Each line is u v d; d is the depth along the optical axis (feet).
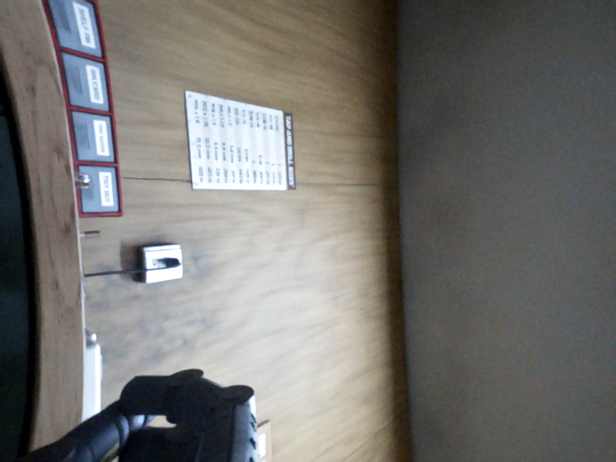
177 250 3.471
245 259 4.144
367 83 5.671
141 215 3.381
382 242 5.983
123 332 3.292
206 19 3.833
